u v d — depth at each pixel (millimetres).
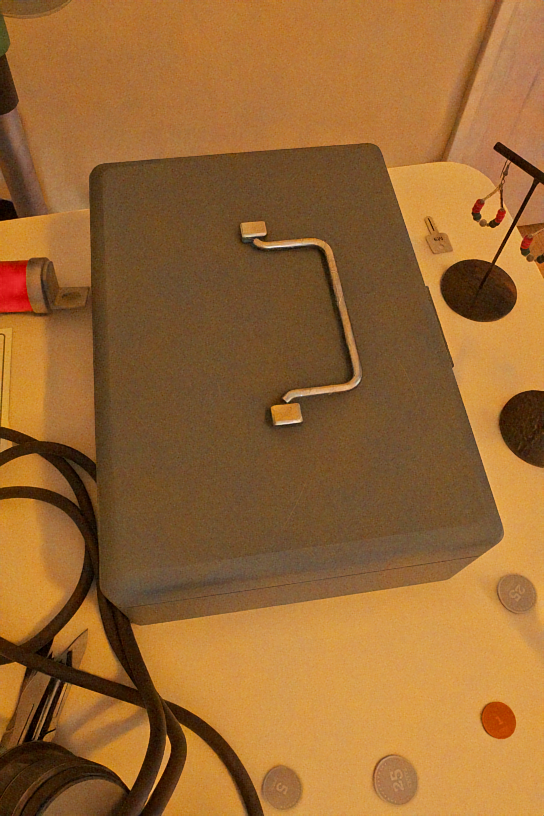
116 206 386
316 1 824
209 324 349
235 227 382
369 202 395
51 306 445
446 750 340
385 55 918
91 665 353
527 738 344
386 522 301
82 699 345
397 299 361
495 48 929
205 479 307
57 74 834
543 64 1104
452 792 331
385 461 315
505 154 388
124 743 336
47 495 385
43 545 383
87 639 356
